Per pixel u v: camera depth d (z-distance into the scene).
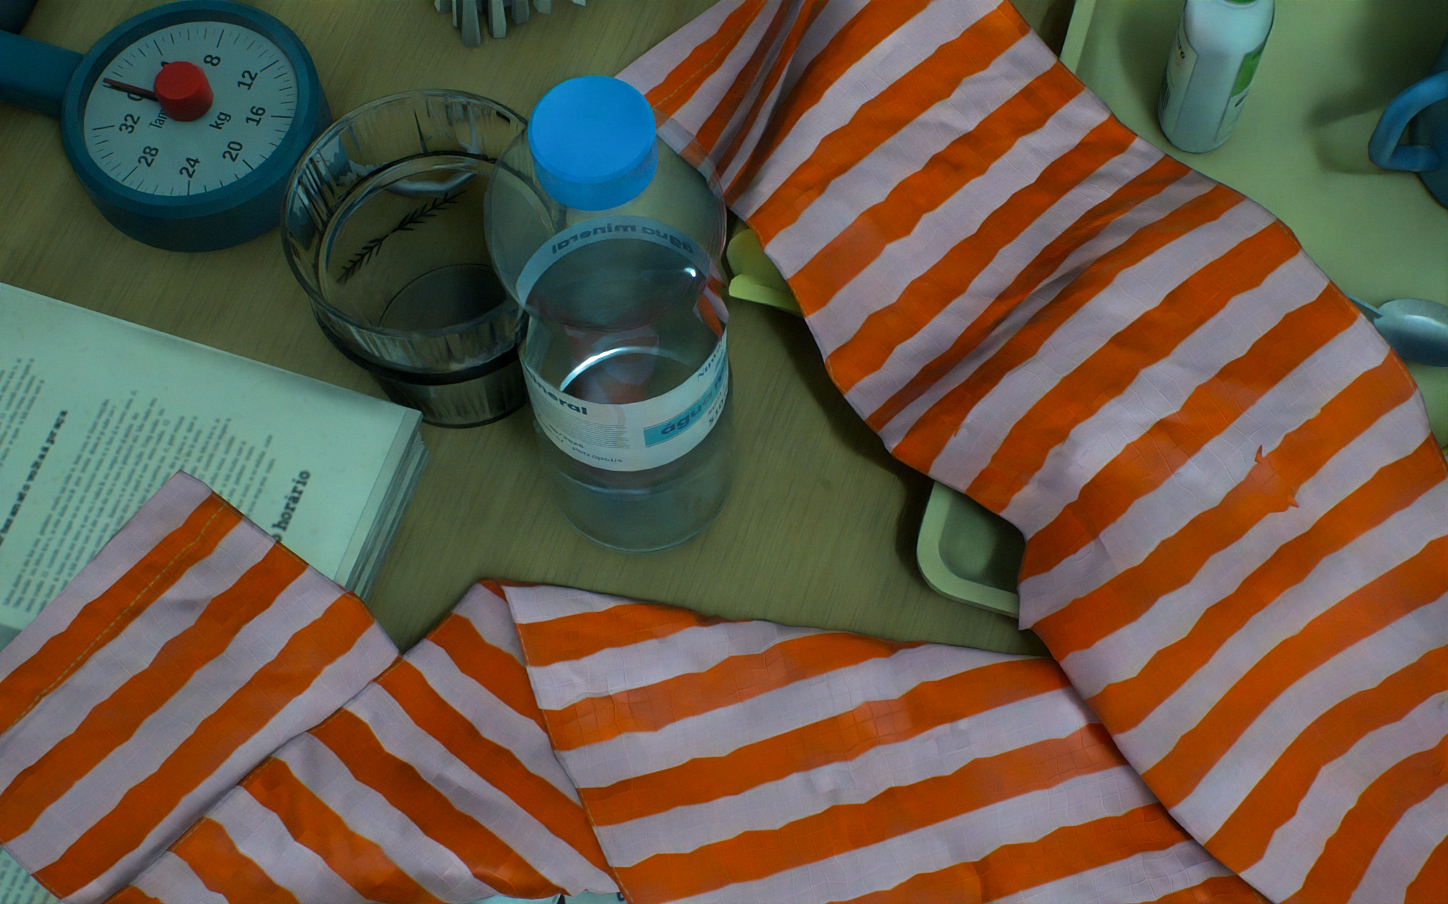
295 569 0.649
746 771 0.651
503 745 0.654
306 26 0.785
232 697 0.631
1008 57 0.712
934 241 0.682
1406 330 0.711
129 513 0.662
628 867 0.631
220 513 0.659
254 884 0.604
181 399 0.678
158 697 0.634
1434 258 0.724
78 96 0.739
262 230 0.743
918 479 0.701
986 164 0.696
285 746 0.626
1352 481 0.615
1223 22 0.680
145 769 0.625
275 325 0.733
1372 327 0.620
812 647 0.662
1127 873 0.637
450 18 0.784
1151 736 0.625
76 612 0.646
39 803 0.621
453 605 0.688
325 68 0.777
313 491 0.663
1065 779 0.648
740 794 0.647
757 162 0.695
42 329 0.690
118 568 0.652
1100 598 0.621
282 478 0.665
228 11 0.752
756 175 0.691
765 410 0.713
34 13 0.792
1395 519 0.620
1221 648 0.623
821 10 0.713
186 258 0.746
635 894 0.628
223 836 0.604
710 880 0.633
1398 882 0.630
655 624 0.666
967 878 0.637
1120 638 0.618
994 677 0.654
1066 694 0.654
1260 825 0.626
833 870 0.638
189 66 0.728
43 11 0.792
